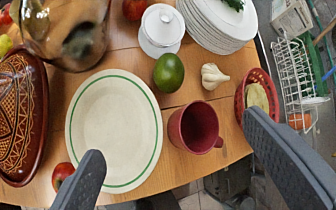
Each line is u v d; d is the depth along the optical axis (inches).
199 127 12.68
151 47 12.64
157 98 12.57
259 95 14.37
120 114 9.99
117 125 9.83
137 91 10.17
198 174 12.85
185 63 13.80
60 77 10.04
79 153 8.35
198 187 49.28
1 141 4.16
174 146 12.51
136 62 12.38
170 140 11.93
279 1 18.98
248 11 13.01
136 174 9.38
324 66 19.57
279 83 18.75
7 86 4.75
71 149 8.12
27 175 6.61
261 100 14.42
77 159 8.18
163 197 33.96
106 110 9.71
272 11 20.76
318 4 16.70
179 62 10.74
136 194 11.00
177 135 9.36
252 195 51.59
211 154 13.48
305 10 13.75
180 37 11.19
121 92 10.07
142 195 11.14
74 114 8.54
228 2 11.99
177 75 10.49
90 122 9.23
